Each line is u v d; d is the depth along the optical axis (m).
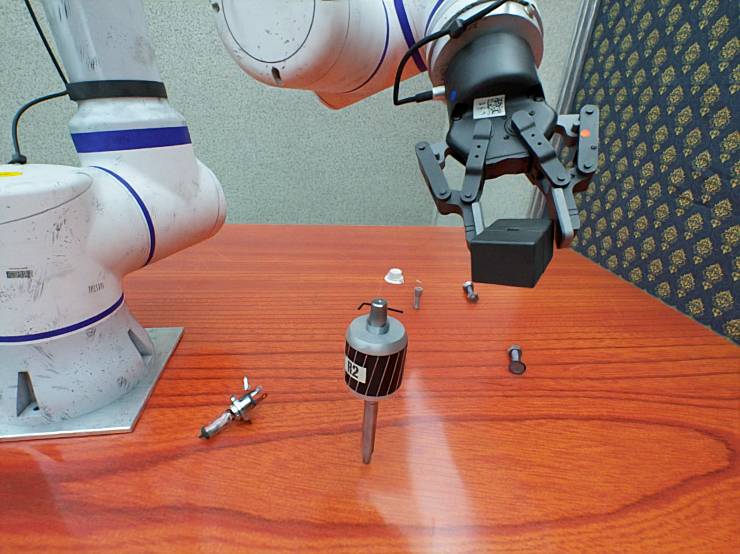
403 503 0.403
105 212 0.465
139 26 0.507
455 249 1.128
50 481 0.402
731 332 0.740
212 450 0.449
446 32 0.289
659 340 0.732
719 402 0.580
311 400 0.532
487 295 0.864
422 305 0.803
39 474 0.408
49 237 0.403
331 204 2.454
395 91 0.328
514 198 1.620
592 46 1.089
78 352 0.460
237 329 0.680
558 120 0.282
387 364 0.347
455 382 0.585
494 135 0.285
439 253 1.090
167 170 0.547
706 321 0.786
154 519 0.373
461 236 1.245
